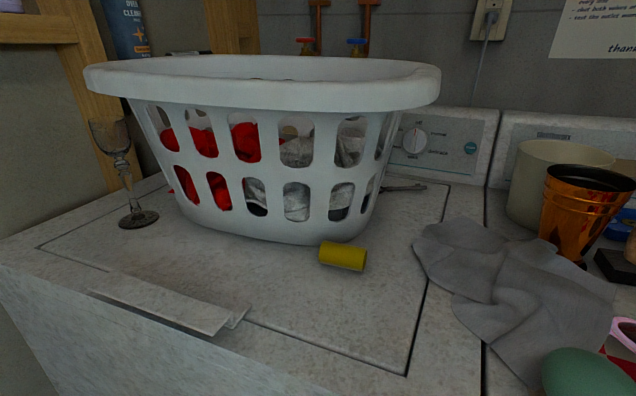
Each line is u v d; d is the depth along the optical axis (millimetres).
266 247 498
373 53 927
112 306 398
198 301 368
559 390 266
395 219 571
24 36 518
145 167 829
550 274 413
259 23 1014
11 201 599
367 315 382
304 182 432
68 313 455
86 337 470
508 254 464
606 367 259
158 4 782
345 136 567
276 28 1000
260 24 1014
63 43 601
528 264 456
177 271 449
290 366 326
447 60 865
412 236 525
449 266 457
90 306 420
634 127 597
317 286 424
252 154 546
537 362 329
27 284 462
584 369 260
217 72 654
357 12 897
